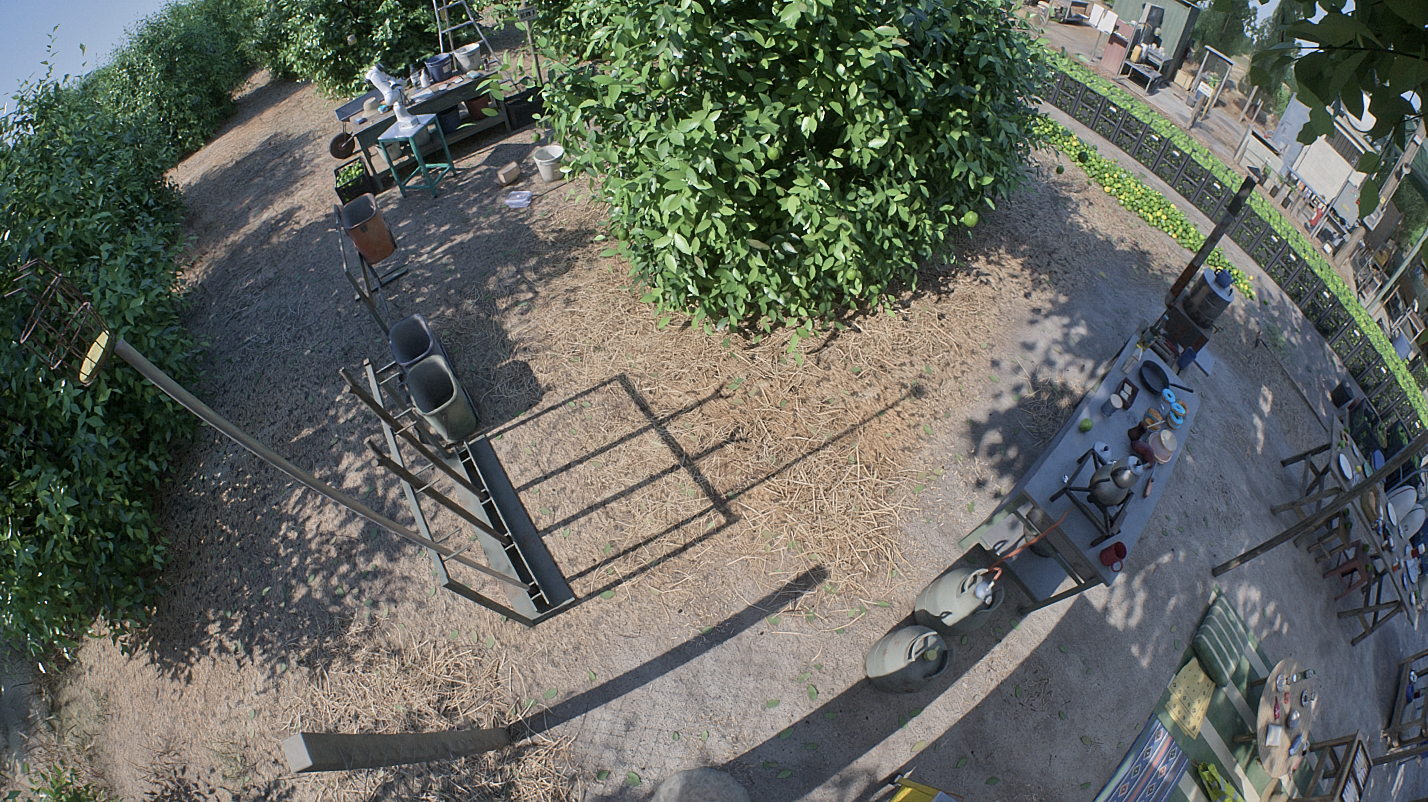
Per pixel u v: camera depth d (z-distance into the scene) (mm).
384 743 1091
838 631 2253
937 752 1861
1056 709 1886
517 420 2968
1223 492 2430
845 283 3114
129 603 1766
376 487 2710
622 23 1800
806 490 2686
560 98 2444
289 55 5061
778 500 2658
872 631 2243
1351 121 3740
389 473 2764
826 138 2863
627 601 2373
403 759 1133
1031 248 3815
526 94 5119
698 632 2282
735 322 3014
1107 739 1724
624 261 3715
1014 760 1774
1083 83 5147
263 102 7536
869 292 3226
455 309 3504
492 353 3263
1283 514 2227
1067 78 5321
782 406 2967
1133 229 4103
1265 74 496
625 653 2226
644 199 2450
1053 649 2074
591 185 2548
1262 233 3746
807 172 2370
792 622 2294
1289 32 364
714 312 3043
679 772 1891
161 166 4186
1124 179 4406
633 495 2694
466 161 4724
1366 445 2016
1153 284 3624
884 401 2986
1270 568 2025
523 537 2550
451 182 4506
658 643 2253
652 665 2193
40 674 1294
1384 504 1378
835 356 3184
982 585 1821
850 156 2455
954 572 2027
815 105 2086
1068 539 1710
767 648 2226
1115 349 3186
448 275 3716
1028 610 2142
